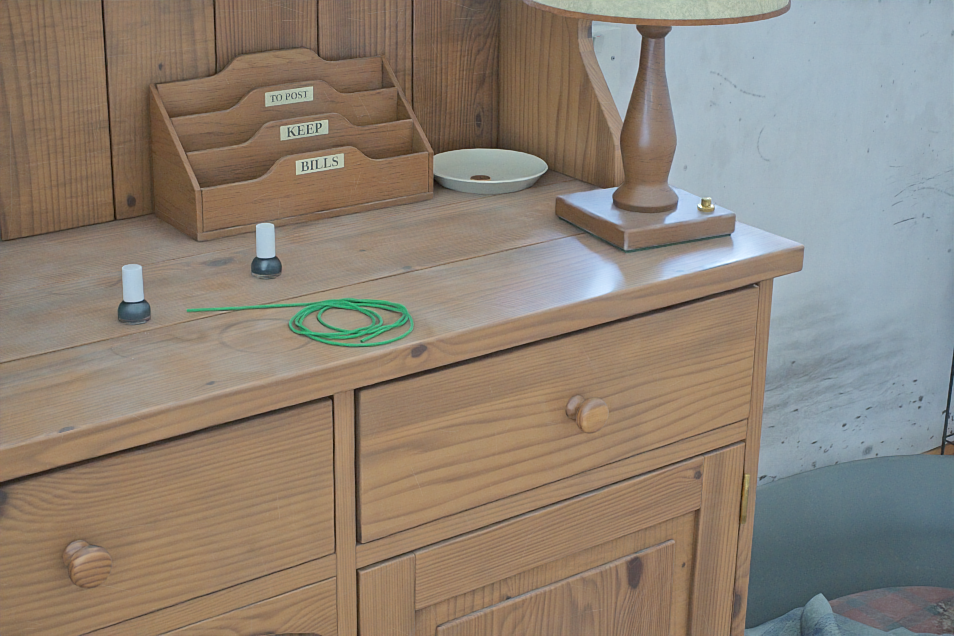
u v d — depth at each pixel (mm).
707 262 1712
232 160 1777
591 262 1706
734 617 1936
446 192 1929
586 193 1842
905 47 2568
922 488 2726
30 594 1361
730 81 2362
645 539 1814
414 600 1624
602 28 2159
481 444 1612
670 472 1793
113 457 1372
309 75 1874
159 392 1380
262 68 1837
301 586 1536
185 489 1422
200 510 1438
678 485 1807
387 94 1902
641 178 1777
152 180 1821
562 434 1674
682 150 2344
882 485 2715
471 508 1638
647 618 1846
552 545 1716
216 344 1481
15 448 1285
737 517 1884
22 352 1456
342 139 1847
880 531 2731
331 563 1550
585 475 1719
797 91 2451
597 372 1678
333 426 1505
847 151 2557
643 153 1762
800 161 2499
